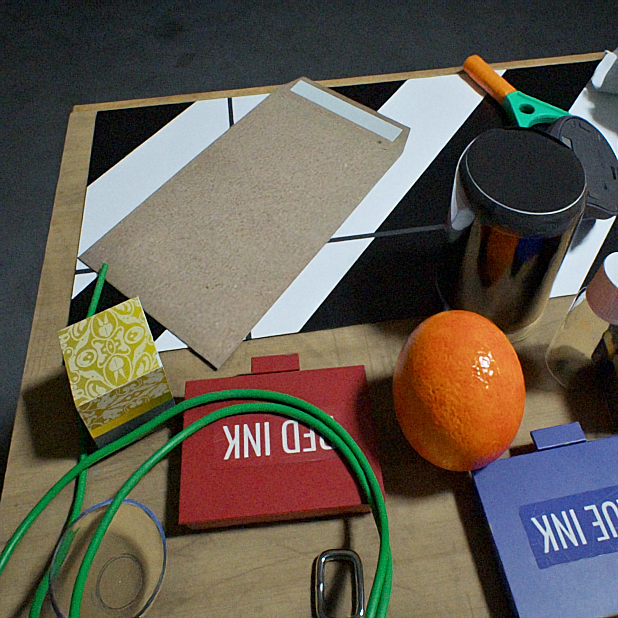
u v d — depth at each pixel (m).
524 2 2.543
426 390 0.313
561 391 0.386
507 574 0.306
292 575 0.322
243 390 0.363
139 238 0.464
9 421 1.411
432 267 0.446
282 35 2.403
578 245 0.457
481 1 2.551
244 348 0.407
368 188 0.495
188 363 0.401
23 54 2.336
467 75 0.591
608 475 0.336
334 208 0.481
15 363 1.505
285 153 0.520
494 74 0.566
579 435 0.349
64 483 0.346
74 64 2.293
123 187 0.500
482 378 0.305
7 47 2.367
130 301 0.362
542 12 2.493
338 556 0.323
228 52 2.333
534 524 0.320
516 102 0.545
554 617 0.294
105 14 2.511
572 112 0.555
